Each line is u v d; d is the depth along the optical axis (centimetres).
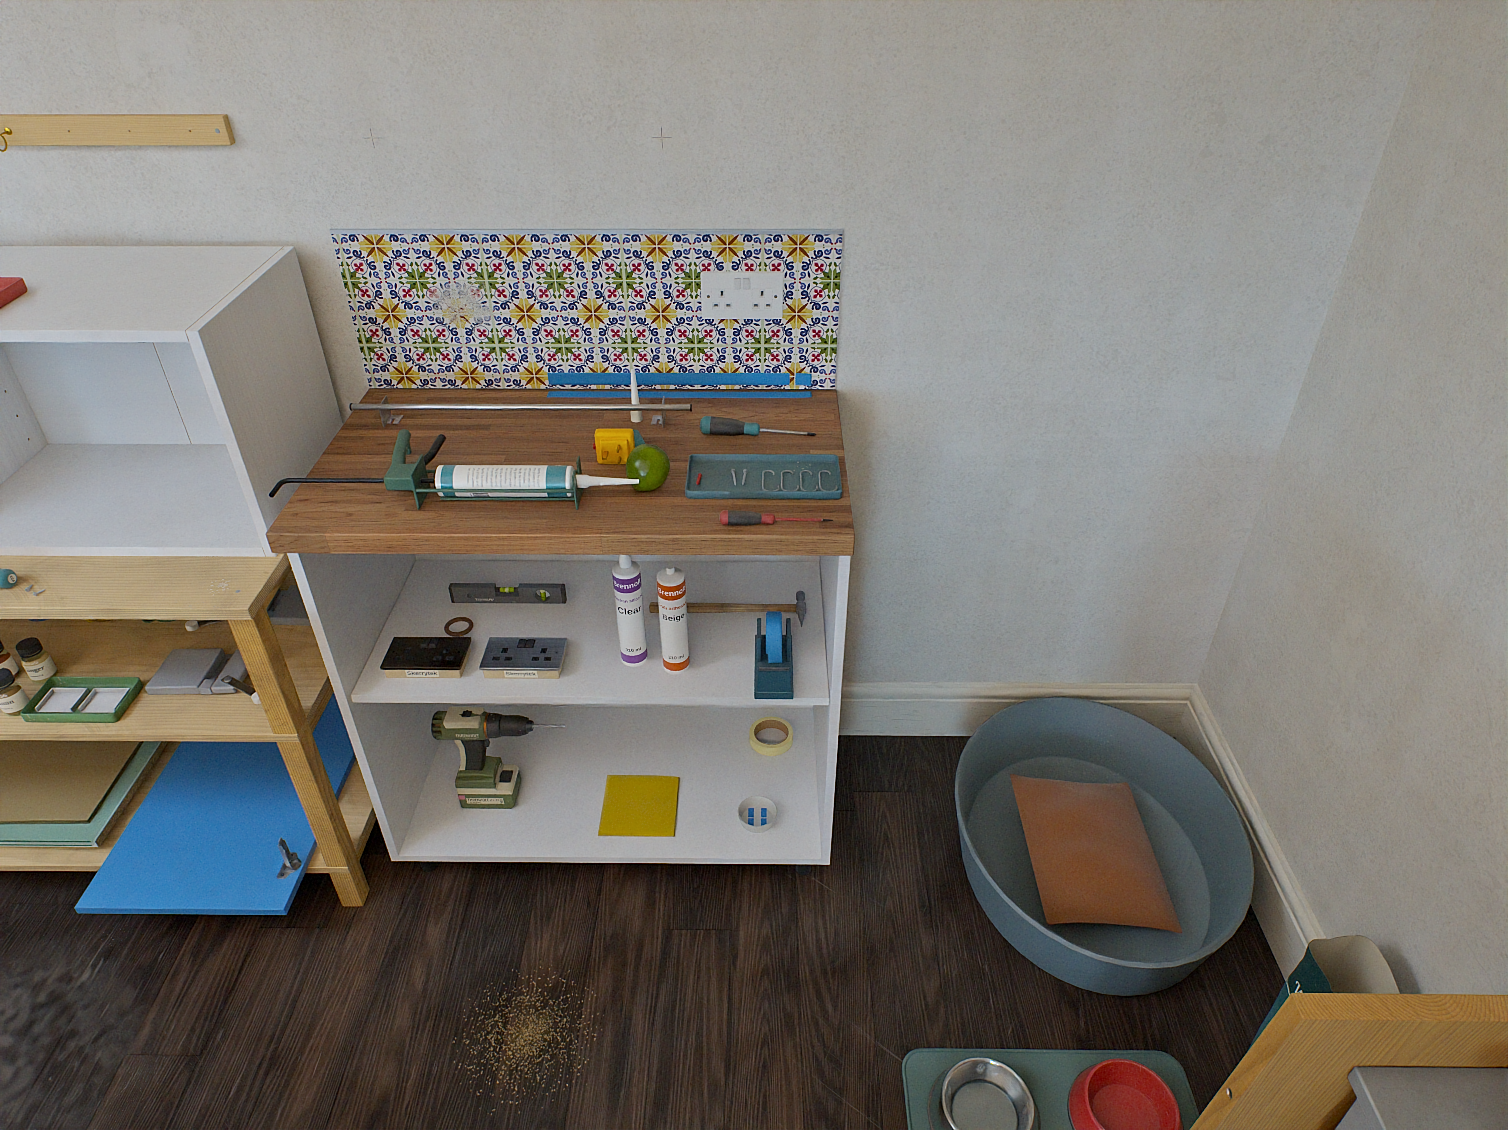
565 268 177.7
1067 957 181.6
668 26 155.7
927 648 230.0
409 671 182.3
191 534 170.1
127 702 181.1
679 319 183.1
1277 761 198.5
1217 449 198.5
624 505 158.5
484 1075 177.7
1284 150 165.3
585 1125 170.7
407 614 198.4
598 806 214.2
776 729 232.4
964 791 215.1
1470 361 144.7
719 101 162.0
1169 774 220.6
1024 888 207.1
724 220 173.2
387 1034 183.8
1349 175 167.5
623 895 207.7
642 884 209.9
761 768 222.8
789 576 208.0
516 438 176.2
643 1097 174.5
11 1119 171.9
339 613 175.2
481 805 213.0
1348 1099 103.6
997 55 157.5
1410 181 158.4
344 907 205.6
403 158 167.8
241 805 208.3
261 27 156.5
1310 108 161.5
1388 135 163.8
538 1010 187.5
